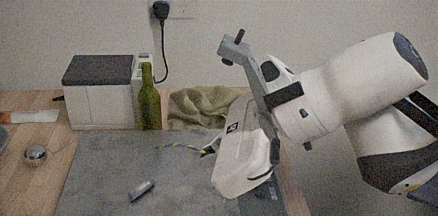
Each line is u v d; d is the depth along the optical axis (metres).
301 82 0.489
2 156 0.815
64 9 0.995
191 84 1.147
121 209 0.624
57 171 0.783
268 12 1.049
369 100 0.454
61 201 0.633
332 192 1.451
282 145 0.881
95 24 1.023
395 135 0.489
